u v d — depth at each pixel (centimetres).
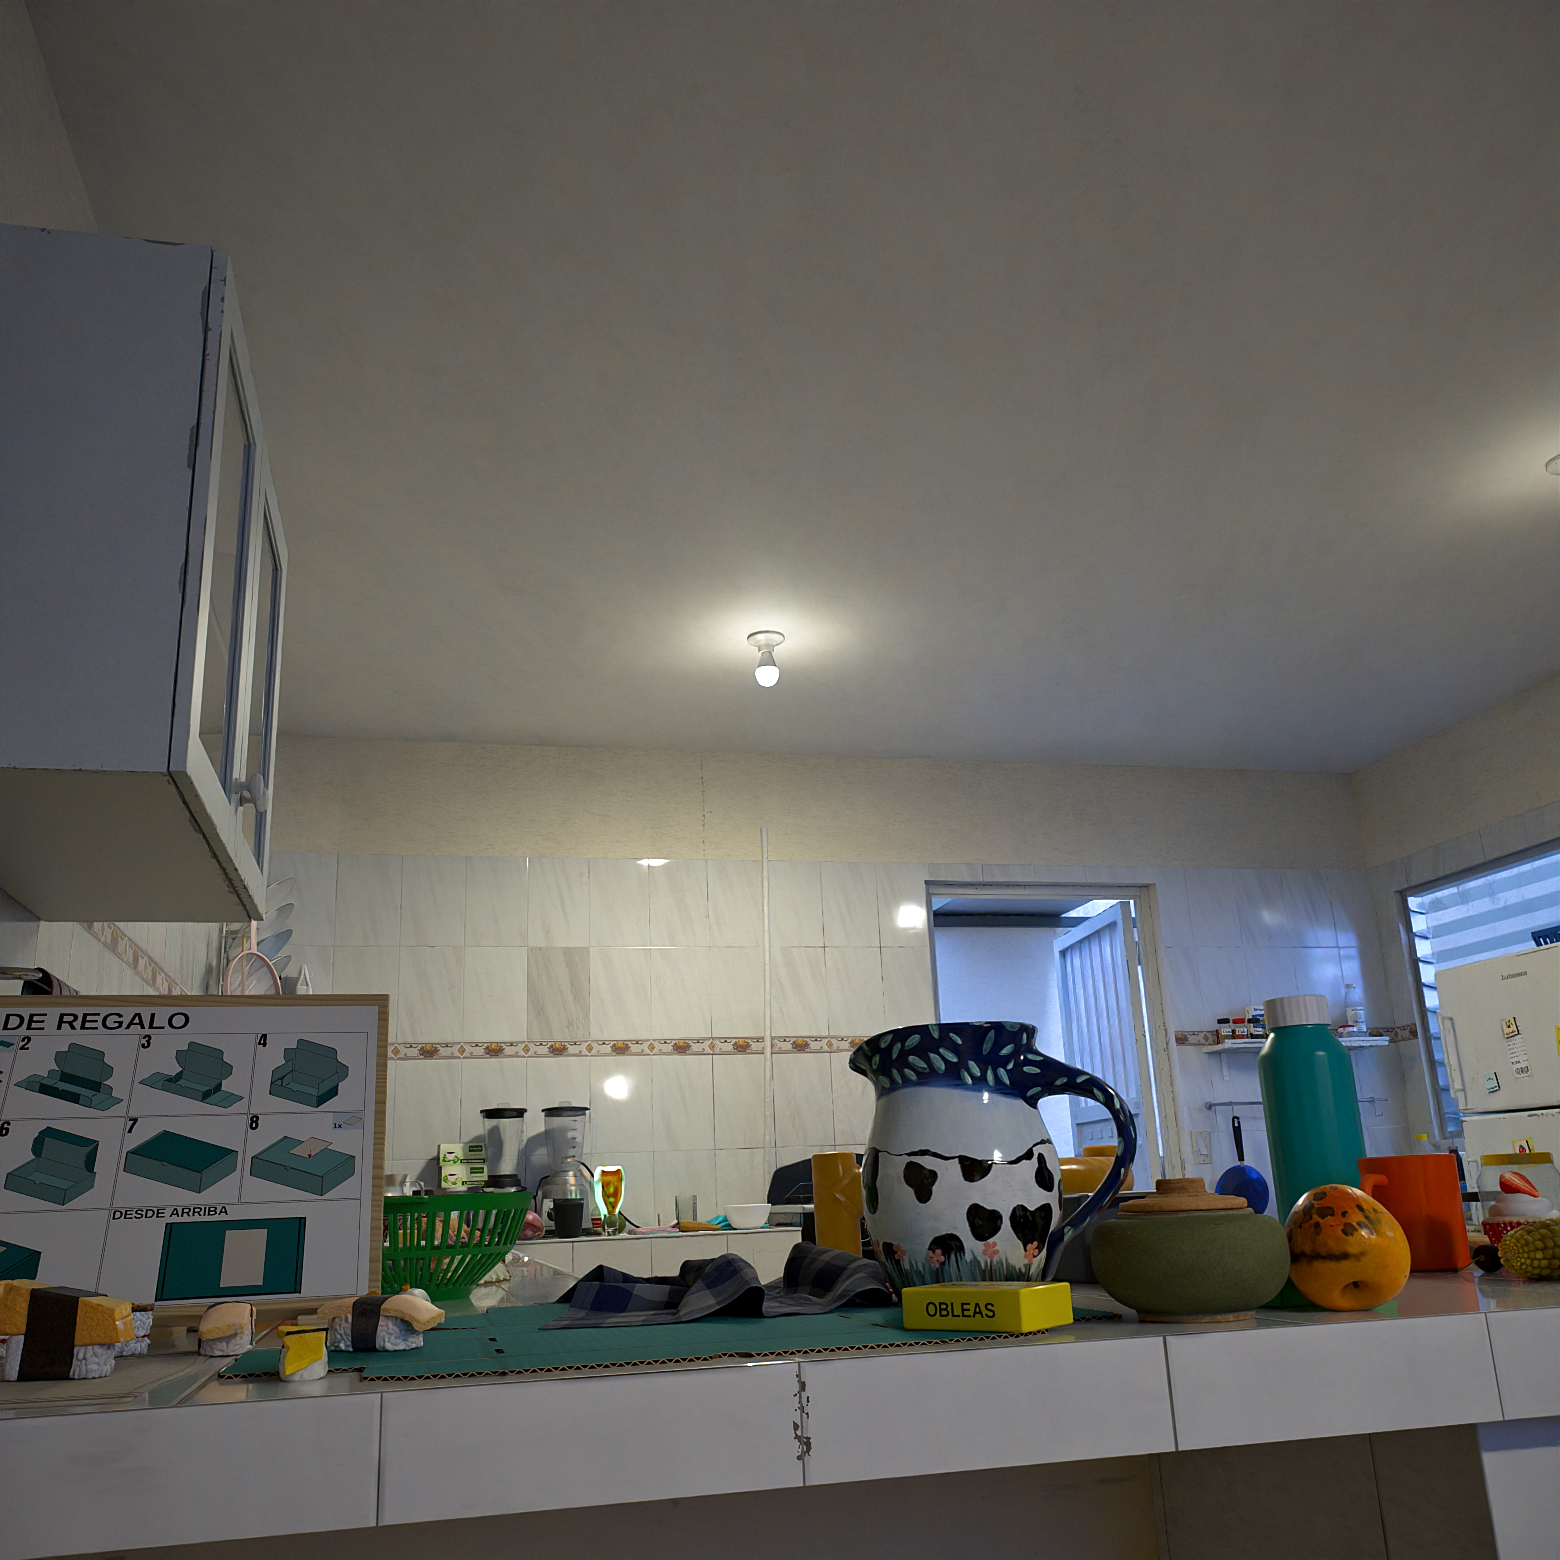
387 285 236.3
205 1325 89.7
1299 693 455.8
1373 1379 81.7
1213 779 533.3
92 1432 66.0
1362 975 524.0
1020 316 252.2
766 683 386.8
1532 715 459.1
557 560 339.5
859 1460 73.7
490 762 468.7
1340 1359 81.6
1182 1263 84.0
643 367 262.6
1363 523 338.4
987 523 330.1
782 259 234.1
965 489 313.6
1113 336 259.3
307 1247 113.0
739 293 242.4
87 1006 124.0
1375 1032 518.3
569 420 279.3
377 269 232.2
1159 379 273.9
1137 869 514.5
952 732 479.7
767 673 385.6
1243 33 191.9
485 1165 424.6
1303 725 488.4
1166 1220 86.0
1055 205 224.0
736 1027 462.5
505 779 468.2
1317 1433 80.0
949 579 359.5
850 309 248.1
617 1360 75.8
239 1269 110.6
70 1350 80.7
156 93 194.1
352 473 295.7
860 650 403.8
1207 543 345.4
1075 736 489.7
